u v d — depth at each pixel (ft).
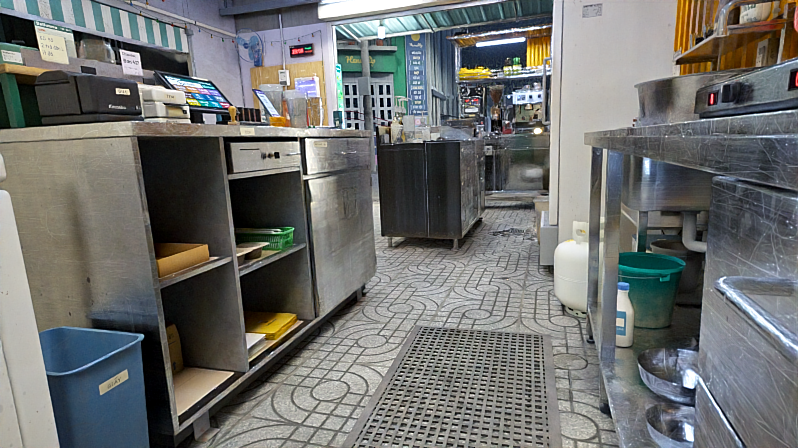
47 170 3.831
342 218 6.965
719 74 3.038
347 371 5.582
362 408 4.789
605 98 8.255
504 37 17.664
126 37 15.592
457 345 6.093
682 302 5.931
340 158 6.871
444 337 6.358
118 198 3.652
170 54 20.996
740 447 1.135
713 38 5.735
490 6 20.474
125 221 3.676
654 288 4.986
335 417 4.655
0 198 2.658
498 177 17.505
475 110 18.051
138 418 3.653
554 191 8.829
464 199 11.683
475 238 12.769
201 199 4.646
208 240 4.717
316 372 5.595
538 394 4.864
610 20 8.010
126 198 3.627
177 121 4.486
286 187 6.007
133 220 3.648
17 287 2.746
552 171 8.772
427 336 6.475
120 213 3.676
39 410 2.878
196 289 4.890
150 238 3.679
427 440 4.205
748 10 5.255
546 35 18.056
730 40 5.938
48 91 3.746
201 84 5.477
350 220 7.250
